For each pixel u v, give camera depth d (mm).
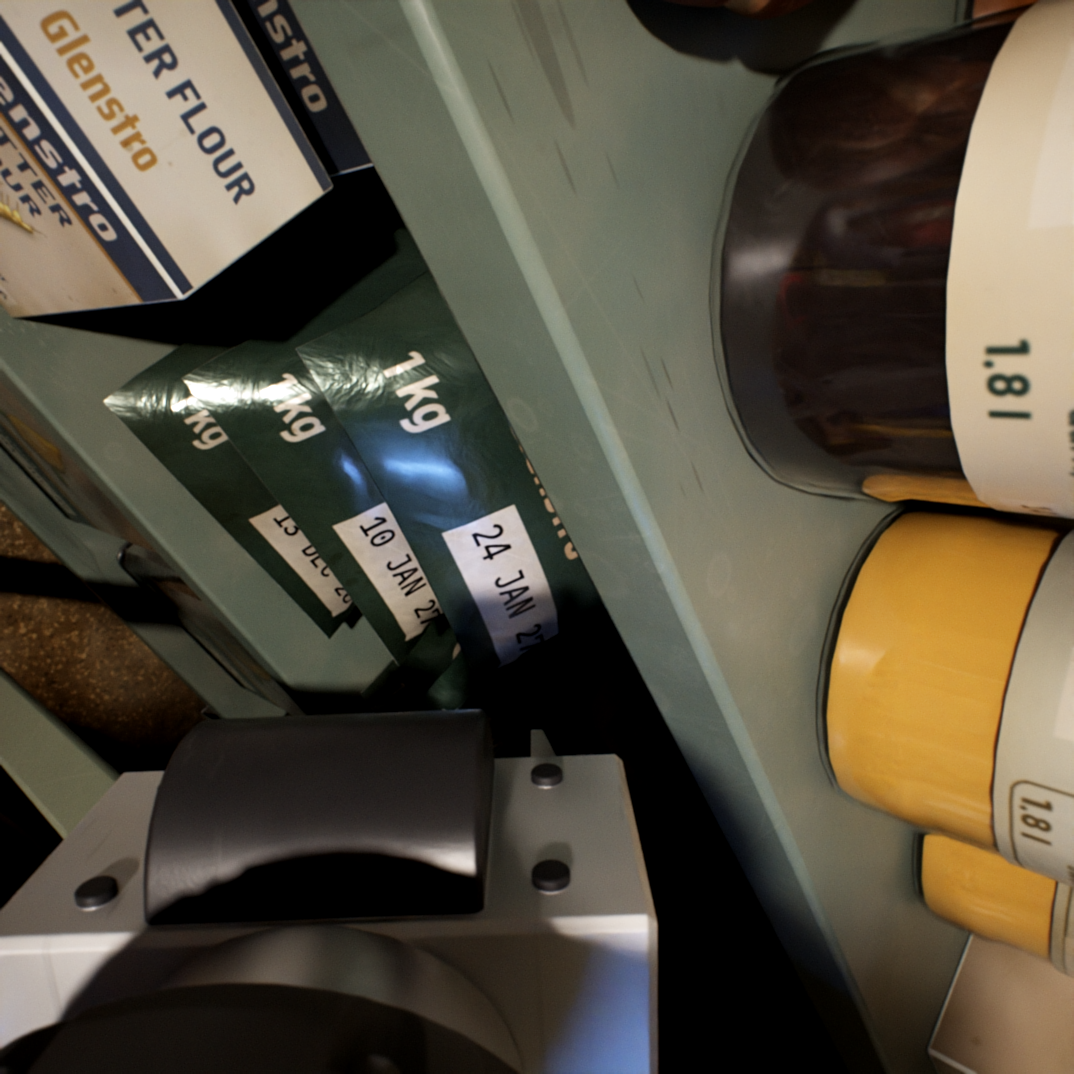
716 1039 603
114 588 906
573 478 189
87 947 124
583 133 153
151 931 125
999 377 149
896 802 253
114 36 271
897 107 161
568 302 157
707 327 189
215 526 535
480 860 127
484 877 130
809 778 265
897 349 161
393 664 625
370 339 342
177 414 455
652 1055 129
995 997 407
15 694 440
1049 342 141
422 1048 86
